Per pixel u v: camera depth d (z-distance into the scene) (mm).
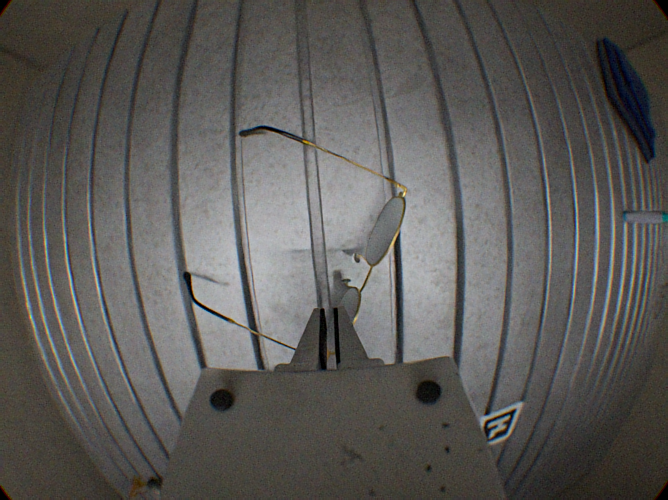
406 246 191
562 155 188
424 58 174
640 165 195
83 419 203
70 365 192
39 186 165
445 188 188
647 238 210
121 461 213
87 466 410
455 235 204
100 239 179
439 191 188
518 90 179
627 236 205
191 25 168
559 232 197
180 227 194
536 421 234
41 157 161
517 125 184
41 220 171
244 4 170
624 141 189
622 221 202
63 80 152
